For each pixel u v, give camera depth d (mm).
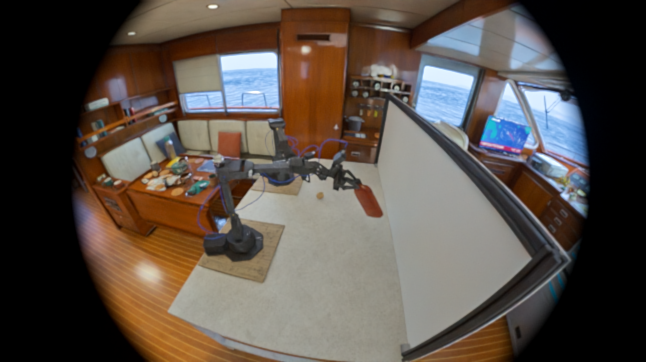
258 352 834
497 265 265
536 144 1941
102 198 1338
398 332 570
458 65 1726
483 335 1016
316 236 961
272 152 2338
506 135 1797
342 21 1263
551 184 1292
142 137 1811
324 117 1702
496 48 956
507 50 910
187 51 1795
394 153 1112
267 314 610
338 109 1648
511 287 201
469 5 653
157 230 1713
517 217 217
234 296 651
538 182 1473
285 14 1262
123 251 1389
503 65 1314
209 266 735
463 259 370
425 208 619
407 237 752
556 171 1456
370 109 2083
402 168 931
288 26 1299
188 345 904
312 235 965
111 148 1441
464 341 1009
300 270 787
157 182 1311
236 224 746
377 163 1649
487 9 537
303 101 1640
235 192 2210
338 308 652
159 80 1953
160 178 1367
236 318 578
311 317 617
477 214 349
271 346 514
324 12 1236
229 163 656
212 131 2295
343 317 622
